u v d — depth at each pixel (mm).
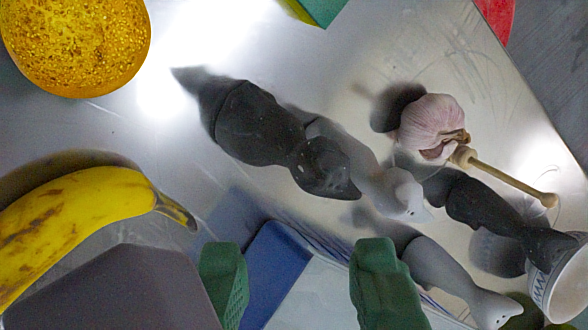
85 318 78
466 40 464
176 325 79
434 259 508
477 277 621
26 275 304
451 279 498
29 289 349
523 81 525
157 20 324
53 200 304
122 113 335
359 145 382
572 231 636
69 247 315
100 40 277
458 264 510
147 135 349
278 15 364
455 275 498
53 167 327
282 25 368
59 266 353
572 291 678
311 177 287
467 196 515
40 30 264
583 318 1880
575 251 599
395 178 346
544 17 1686
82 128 326
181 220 376
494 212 502
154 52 331
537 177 604
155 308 77
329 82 407
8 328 80
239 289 224
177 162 367
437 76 463
